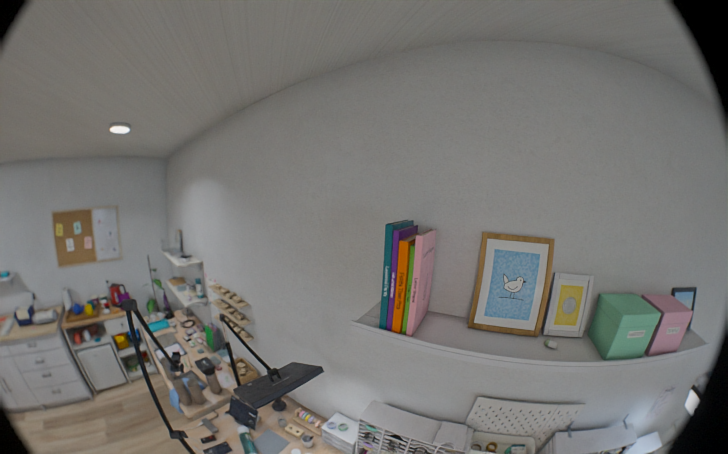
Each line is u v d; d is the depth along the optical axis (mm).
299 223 910
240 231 1170
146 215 1962
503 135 492
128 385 1236
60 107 358
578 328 359
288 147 915
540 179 450
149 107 804
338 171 788
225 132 1222
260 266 1090
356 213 763
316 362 944
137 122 935
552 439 315
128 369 1393
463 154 561
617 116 269
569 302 394
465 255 582
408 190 659
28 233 598
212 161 1335
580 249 392
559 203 424
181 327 1619
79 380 689
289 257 961
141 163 1834
